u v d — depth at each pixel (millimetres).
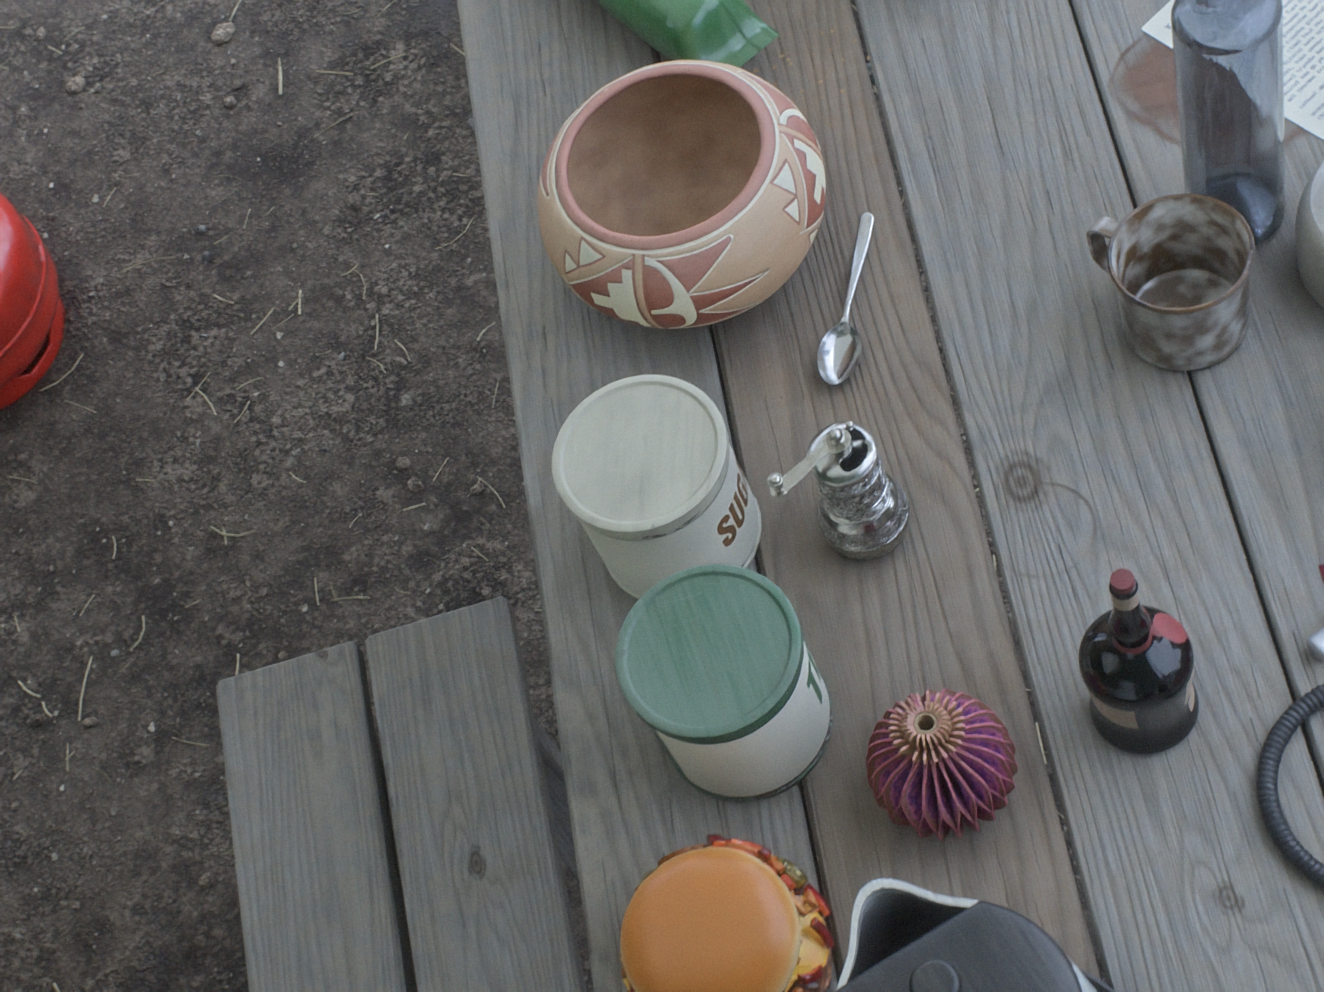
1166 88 1526
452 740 1769
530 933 1678
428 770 1762
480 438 2432
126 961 2245
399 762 1772
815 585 1417
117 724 2376
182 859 2283
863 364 1484
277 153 2692
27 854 2328
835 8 1629
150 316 2623
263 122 2721
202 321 2601
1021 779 1325
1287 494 1368
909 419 1456
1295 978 1235
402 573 2377
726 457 1351
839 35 1616
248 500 2468
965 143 1546
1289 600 1337
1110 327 1452
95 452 2549
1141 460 1403
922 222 1525
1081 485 1405
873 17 1616
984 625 1377
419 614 2348
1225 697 1319
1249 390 1407
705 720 1271
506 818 1727
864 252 1520
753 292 1450
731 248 1422
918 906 1099
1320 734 1295
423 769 1764
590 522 1349
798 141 1451
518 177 1628
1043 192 1512
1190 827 1288
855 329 1498
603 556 1413
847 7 1627
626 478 1358
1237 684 1320
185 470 2508
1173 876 1277
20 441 2583
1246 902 1261
